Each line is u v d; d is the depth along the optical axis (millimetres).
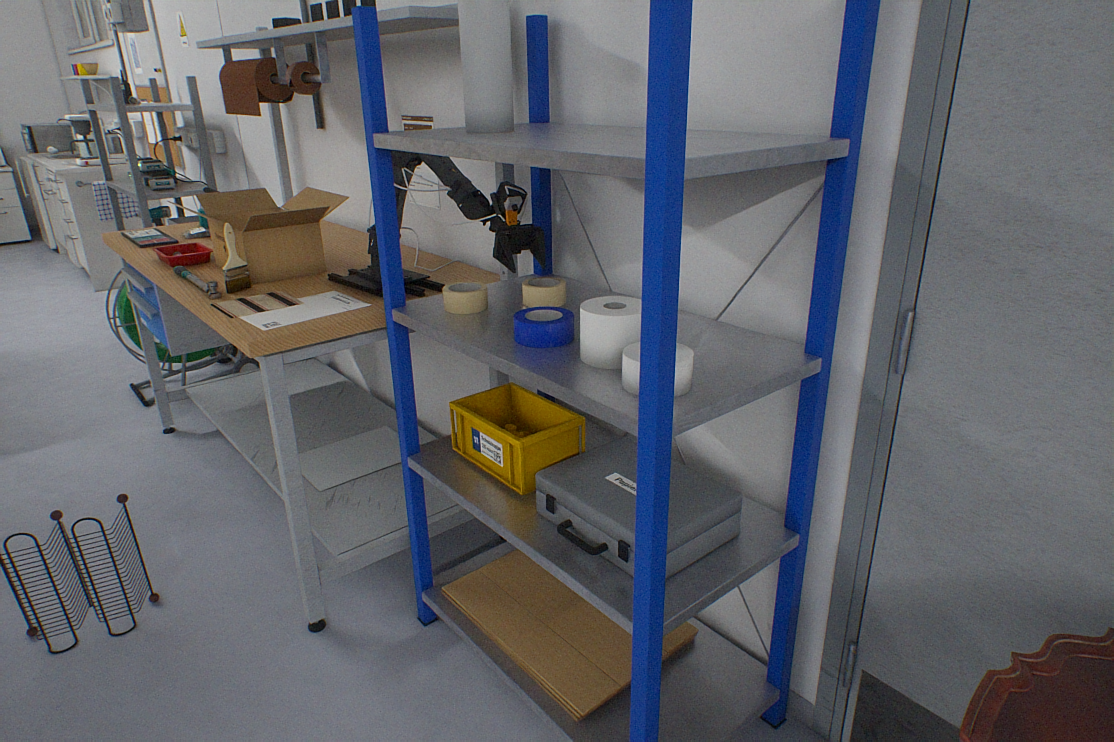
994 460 1252
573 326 1498
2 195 7144
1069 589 1212
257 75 2482
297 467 1890
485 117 1528
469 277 2205
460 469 1818
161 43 4548
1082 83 1030
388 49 2464
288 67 2317
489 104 1519
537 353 1436
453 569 2135
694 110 1555
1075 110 1044
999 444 1239
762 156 1100
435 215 2500
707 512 1440
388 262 1696
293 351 1801
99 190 5336
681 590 1375
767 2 1366
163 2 4298
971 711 881
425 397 2917
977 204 1172
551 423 1841
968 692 1400
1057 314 1124
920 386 1320
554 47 1839
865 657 1566
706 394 1236
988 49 1107
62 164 5561
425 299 1808
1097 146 1034
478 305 1695
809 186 1393
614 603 1343
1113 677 944
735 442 1700
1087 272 1081
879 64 1237
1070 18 1022
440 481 1768
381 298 2005
